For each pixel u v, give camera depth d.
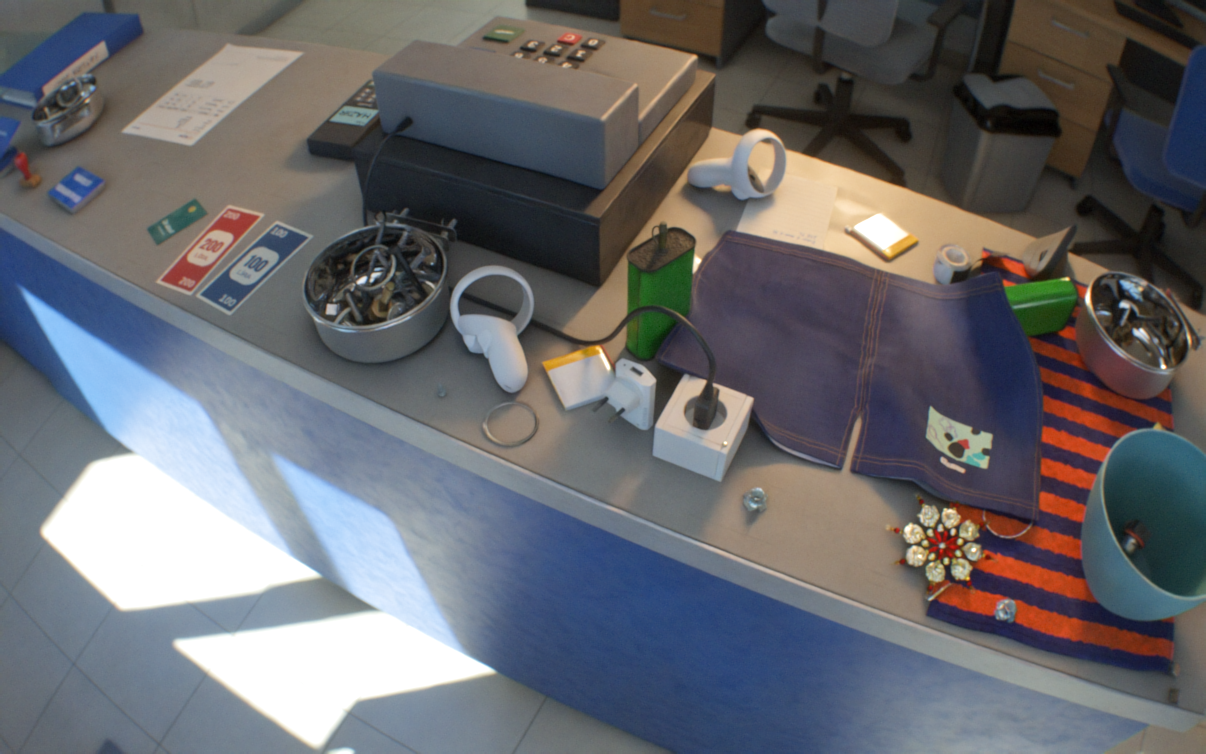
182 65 1.349
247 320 0.898
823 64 2.298
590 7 3.323
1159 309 0.834
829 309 0.890
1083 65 2.253
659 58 0.986
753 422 0.801
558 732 1.500
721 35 2.922
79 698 1.462
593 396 0.816
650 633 0.999
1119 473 0.664
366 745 1.468
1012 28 2.313
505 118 0.855
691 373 0.777
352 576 1.478
